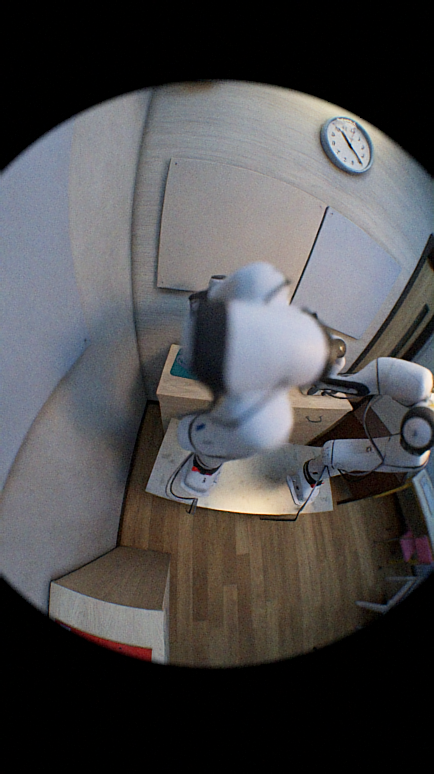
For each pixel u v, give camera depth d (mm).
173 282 703
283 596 445
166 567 441
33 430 238
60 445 335
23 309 172
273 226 511
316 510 546
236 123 184
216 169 341
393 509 850
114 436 745
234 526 851
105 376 625
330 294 717
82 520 360
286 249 580
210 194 421
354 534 747
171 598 414
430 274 503
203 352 149
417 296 675
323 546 714
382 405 1514
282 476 673
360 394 363
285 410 183
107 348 612
